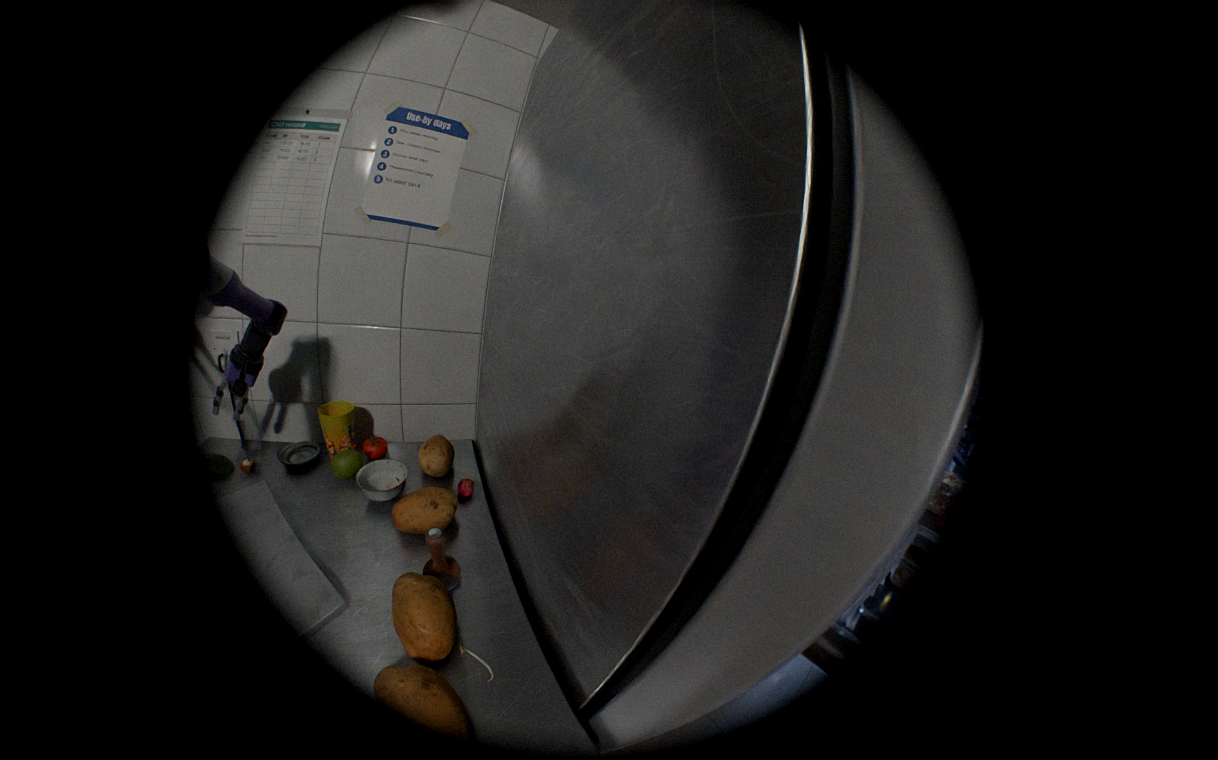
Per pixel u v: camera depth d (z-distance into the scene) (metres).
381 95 0.350
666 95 0.123
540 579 0.267
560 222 0.249
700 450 0.108
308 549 0.243
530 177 0.363
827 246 0.079
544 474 0.258
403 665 0.164
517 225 0.401
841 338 0.065
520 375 0.337
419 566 0.303
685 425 0.116
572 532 0.203
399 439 0.601
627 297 0.156
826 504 0.063
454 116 0.450
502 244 0.495
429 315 0.568
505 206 0.510
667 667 0.103
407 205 0.472
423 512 0.346
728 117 0.091
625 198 0.160
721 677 0.075
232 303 0.195
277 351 0.396
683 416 0.117
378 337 0.520
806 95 0.059
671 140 0.123
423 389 0.605
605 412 0.171
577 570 0.194
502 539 0.430
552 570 0.237
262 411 0.393
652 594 0.121
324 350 0.459
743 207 0.091
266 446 0.379
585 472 0.190
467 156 0.499
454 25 0.346
